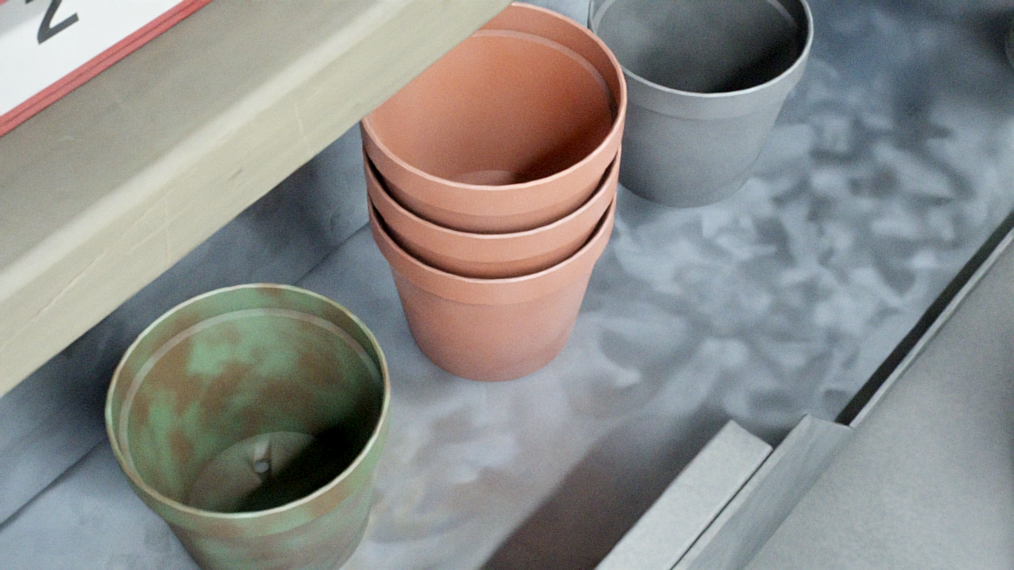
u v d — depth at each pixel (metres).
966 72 0.804
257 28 0.232
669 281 0.708
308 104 0.232
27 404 0.588
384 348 0.681
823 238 0.726
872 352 0.682
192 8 0.232
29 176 0.211
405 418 0.656
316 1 0.236
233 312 0.594
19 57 0.207
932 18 0.832
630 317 0.694
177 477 0.611
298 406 0.633
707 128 0.678
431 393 0.665
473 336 0.630
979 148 0.767
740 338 0.686
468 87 0.635
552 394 0.665
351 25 0.233
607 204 0.593
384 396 0.550
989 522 0.619
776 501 0.578
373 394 0.579
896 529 0.617
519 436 0.650
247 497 0.625
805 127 0.776
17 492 0.616
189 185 0.219
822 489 0.629
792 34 0.708
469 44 0.619
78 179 0.211
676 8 0.746
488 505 0.628
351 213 0.711
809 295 0.703
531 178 0.667
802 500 0.625
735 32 0.746
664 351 0.681
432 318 0.630
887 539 0.614
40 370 0.583
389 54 0.243
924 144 0.769
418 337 0.666
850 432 0.633
